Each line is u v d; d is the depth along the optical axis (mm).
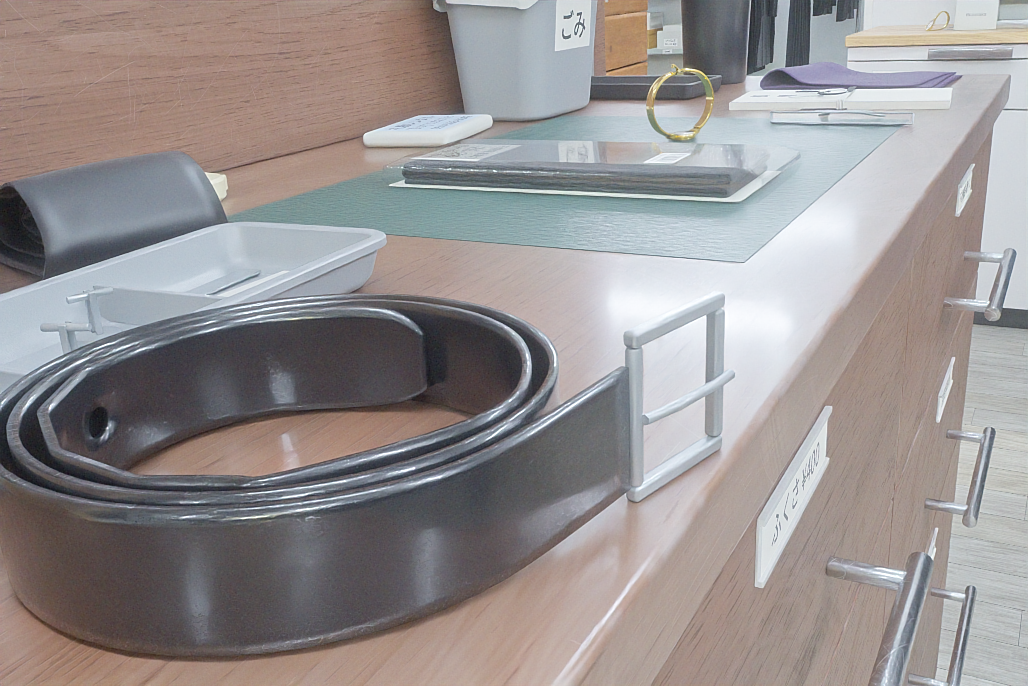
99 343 275
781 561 391
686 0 1173
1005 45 2657
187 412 287
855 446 522
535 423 206
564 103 978
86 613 195
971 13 2771
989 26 2760
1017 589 1698
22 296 370
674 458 254
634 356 230
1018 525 1891
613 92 1091
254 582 185
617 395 227
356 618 193
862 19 6992
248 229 462
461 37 942
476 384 288
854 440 517
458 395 296
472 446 202
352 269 413
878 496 627
